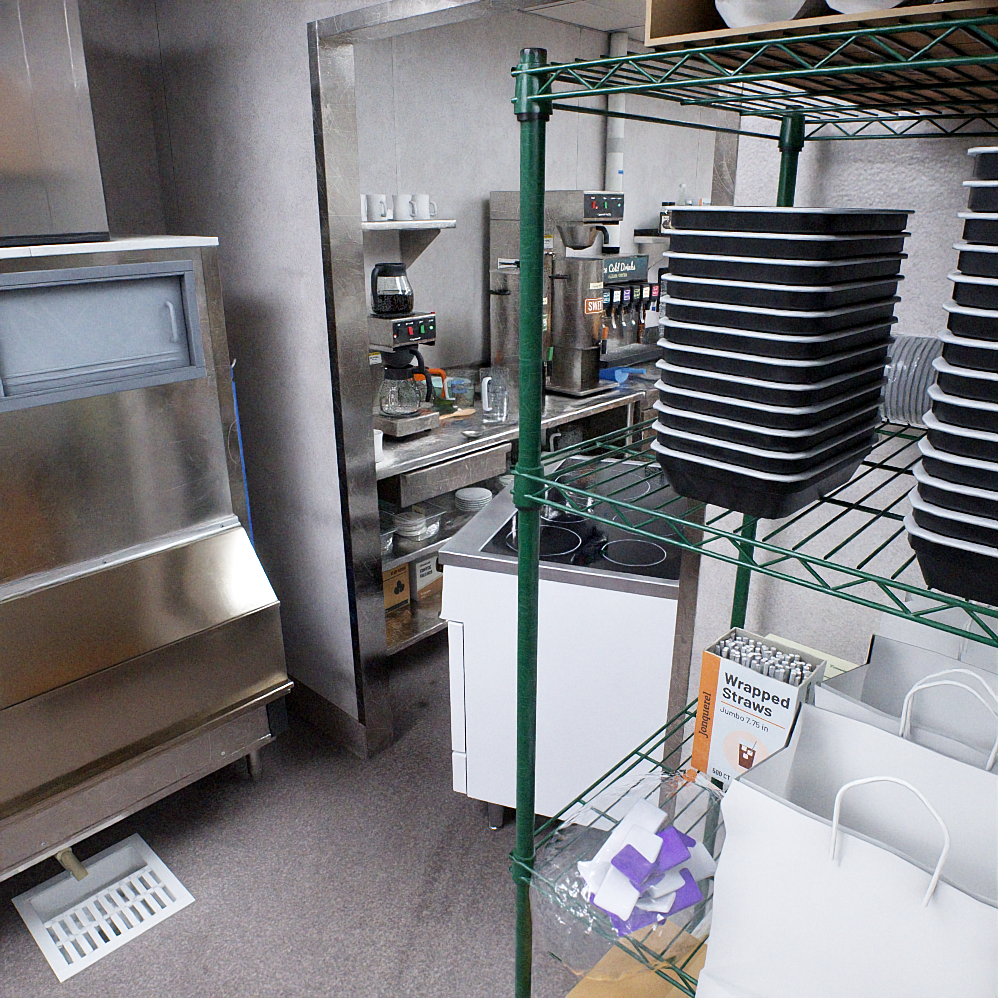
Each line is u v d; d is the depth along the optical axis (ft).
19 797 5.725
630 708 6.557
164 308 6.309
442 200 11.536
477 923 6.708
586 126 13.423
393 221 9.890
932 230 3.678
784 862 2.387
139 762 6.384
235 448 7.045
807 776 2.895
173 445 6.607
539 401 2.805
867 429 2.583
